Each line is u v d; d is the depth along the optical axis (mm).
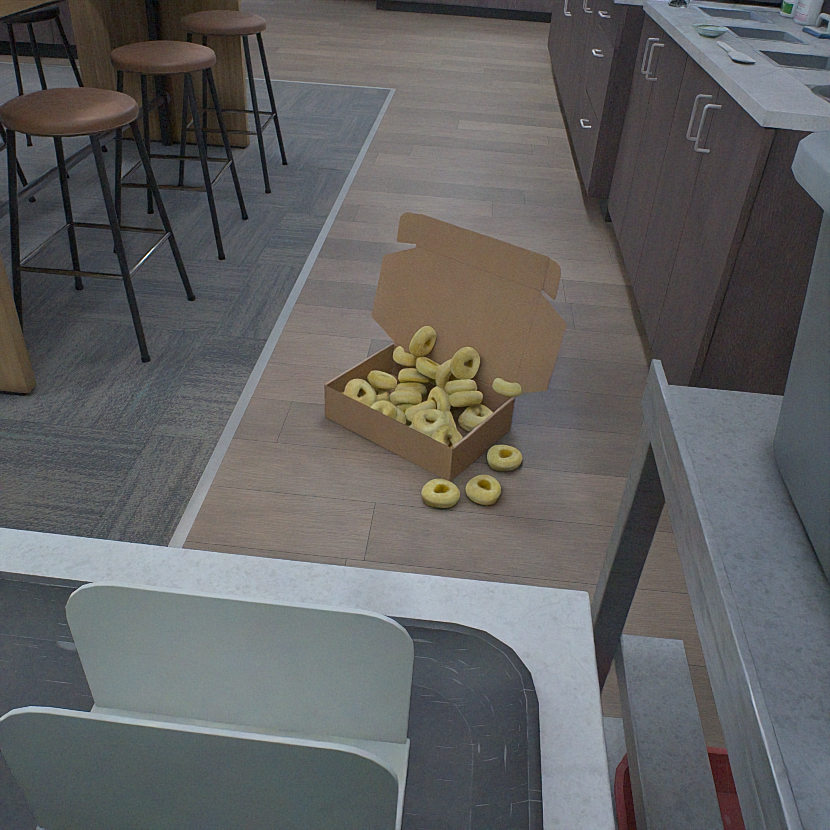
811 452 406
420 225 1999
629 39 2830
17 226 2033
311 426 1983
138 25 3466
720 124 1746
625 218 2714
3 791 391
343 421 1978
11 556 526
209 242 2857
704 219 1805
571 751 433
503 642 492
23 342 1958
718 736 1327
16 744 328
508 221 3182
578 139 3614
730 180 1646
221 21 2967
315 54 5621
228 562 534
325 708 410
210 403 2039
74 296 2471
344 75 5126
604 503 1805
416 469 1867
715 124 1783
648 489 548
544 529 1723
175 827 359
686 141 2017
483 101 4763
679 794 559
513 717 430
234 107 3646
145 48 2494
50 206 3062
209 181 2615
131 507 1706
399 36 6369
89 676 413
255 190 3314
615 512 1781
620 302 2645
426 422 1861
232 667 396
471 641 467
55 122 1845
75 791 348
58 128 1850
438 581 531
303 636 376
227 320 2397
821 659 346
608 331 2475
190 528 1665
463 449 1820
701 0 2748
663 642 671
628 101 2849
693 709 618
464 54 5910
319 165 3620
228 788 332
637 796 546
